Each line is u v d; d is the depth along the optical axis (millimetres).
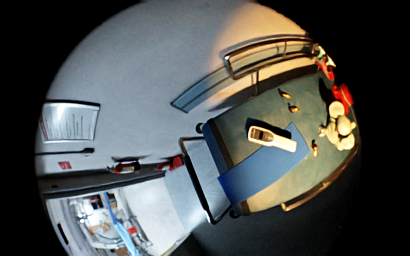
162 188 1880
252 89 557
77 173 519
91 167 627
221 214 438
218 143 493
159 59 219
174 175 1691
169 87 373
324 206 434
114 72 171
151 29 90
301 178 287
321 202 493
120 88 249
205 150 1385
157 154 1203
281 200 339
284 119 324
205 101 576
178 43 178
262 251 895
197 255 1333
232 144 460
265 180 381
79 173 548
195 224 1523
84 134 292
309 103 228
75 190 457
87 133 305
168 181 1777
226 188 477
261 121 384
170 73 301
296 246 559
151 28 86
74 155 332
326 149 194
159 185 1924
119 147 638
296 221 702
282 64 285
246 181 428
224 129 476
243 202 434
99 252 1528
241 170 439
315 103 202
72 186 406
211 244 1373
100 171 828
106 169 873
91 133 324
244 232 1100
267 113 365
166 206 1865
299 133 286
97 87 171
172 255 1009
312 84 177
